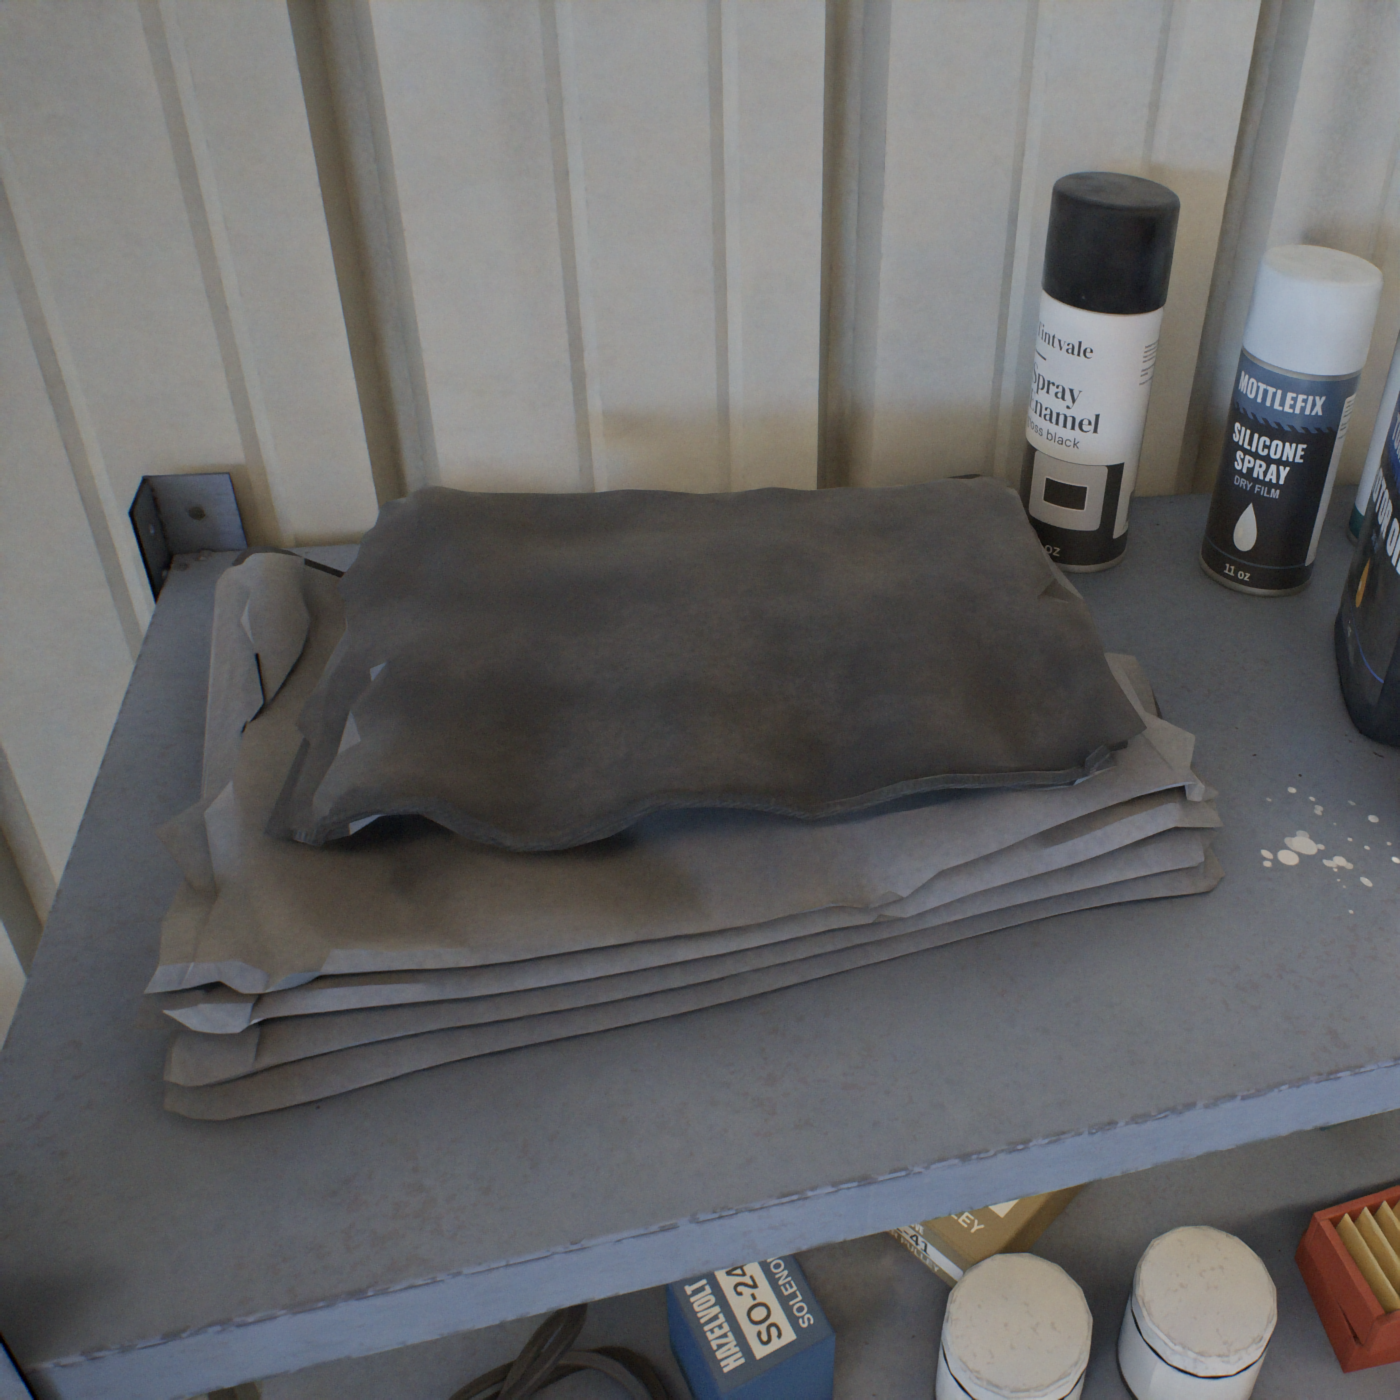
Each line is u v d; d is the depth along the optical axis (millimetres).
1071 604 570
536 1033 445
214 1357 372
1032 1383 652
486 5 594
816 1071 456
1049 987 498
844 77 677
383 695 479
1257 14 709
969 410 782
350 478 688
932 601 550
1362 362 691
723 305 704
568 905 452
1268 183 772
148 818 516
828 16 647
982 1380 651
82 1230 383
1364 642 643
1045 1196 773
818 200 688
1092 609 719
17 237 587
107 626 690
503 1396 601
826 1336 662
